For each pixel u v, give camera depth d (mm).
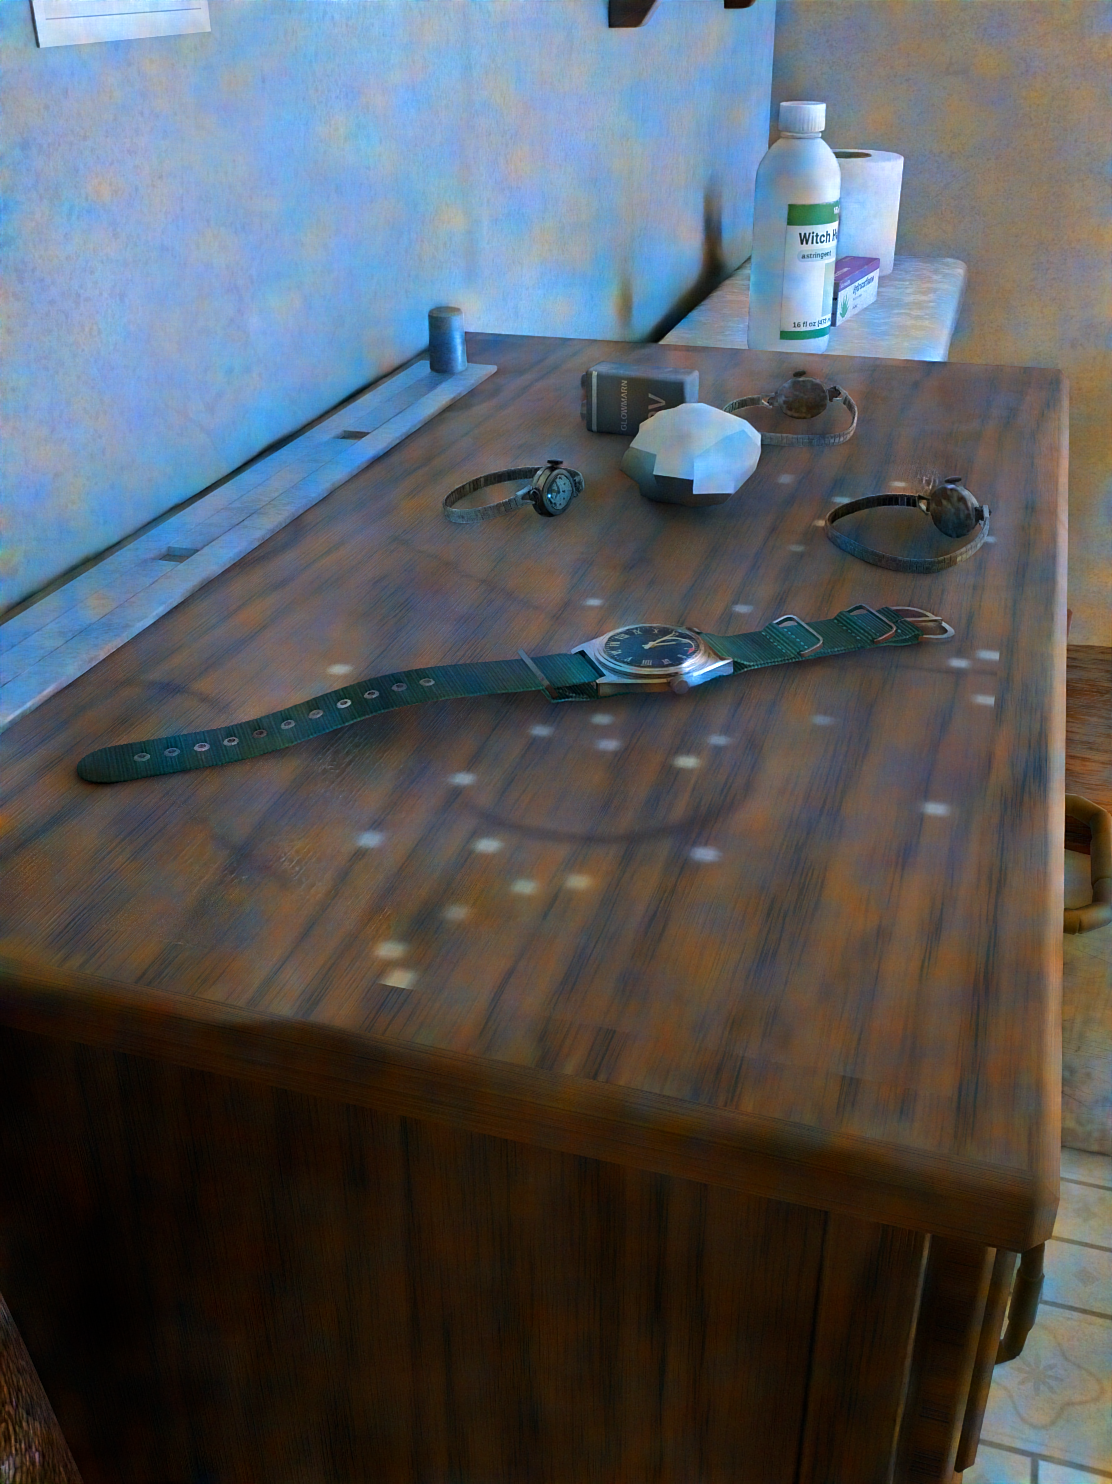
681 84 1182
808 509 517
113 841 328
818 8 1510
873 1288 273
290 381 611
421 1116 267
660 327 1227
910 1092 253
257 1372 349
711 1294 287
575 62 915
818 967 284
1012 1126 245
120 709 386
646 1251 287
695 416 506
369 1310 324
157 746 364
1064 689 399
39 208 442
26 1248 355
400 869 316
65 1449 308
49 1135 330
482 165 787
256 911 303
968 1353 312
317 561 479
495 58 784
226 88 533
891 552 479
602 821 333
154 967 287
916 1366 320
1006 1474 1096
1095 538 1676
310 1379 344
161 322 514
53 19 434
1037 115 1494
